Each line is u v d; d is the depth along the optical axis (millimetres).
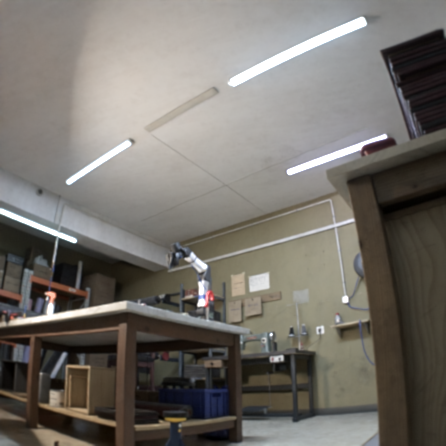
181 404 2142
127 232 5153
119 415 1522
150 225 5174
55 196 4259
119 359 1655
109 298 5627
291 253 4436
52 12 2008
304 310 4051
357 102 2923
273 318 4259
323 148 3557
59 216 4238
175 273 5559
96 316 1896
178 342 2762
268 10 2123
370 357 3375
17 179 3836
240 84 2777
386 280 760
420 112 927
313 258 4223
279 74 2671
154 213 4832
